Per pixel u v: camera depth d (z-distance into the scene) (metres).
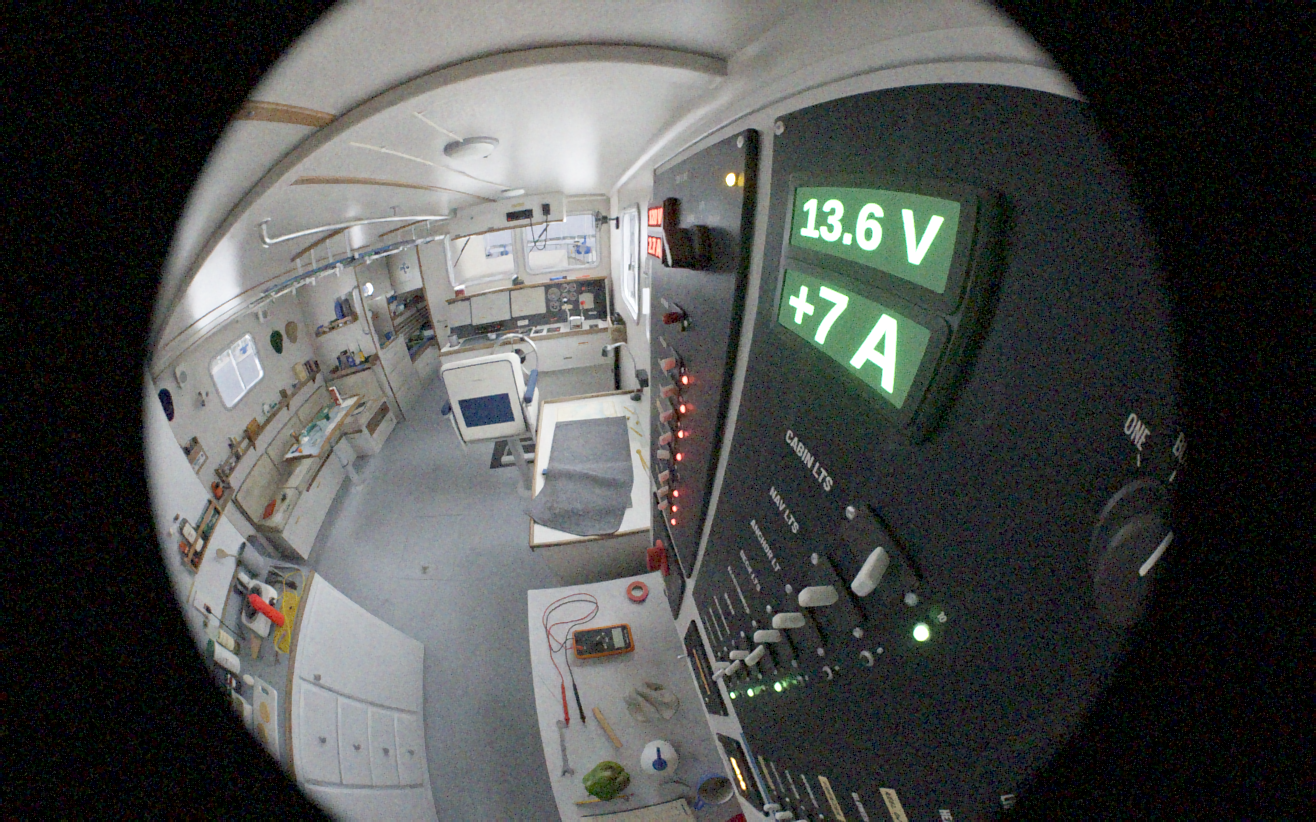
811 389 0.108
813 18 0.085
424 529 1.633
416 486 1.939
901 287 0.053
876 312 0.064
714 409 0.210
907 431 0.060
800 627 0.115
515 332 2.232
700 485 0.261
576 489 0.955
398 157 0.332
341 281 1.570
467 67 0.141
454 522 1.738
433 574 1.377
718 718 0.301
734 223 0.140
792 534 0.129
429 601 1.221
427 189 0.689
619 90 0.326
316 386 1.807
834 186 0.063
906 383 0.058
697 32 0.155
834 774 0.062
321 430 1.330
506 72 0.172
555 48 0.164
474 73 0.152
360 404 2.104
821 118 0.062
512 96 0.276
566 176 1.136
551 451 1.120
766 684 0.152
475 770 0.488
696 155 0.162
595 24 0.132
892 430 0.072
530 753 0.669
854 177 0.055
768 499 0.150
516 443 1.812
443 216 1.218
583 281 2.347
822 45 0.118
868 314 0.067
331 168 0.188
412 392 2.885
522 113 0.359
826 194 0.068
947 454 0.054
